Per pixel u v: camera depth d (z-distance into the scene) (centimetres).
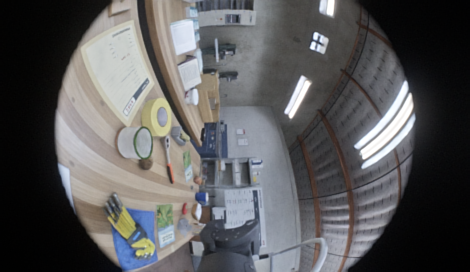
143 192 26.2
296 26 172.2
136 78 24.7
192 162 85.1
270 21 173.8
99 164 11.2
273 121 394.8
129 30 12.2
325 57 232.6
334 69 261.1
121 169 19.0
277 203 241.0
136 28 14.7
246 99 405.2
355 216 144.1
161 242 22.1
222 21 144.6
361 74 171.1
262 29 196.1
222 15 132.7
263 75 320.3
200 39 213.2
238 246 8.7
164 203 37.0
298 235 175.7
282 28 186.3
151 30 24.9
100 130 12.7
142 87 28.9
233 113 411.8
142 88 29.0
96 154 10.8
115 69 14.4
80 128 6.0
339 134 339.1
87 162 7.3
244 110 421.7
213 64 282.3
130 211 16.5
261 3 130.7
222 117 400.0
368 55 99.4
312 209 440.3
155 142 39.1
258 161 268.8
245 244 9.1
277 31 196.3
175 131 53.4
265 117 404.5
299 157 670.8
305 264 218.5
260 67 296.4
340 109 323.3
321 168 446.2
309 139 569.3
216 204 241.3
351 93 247.0
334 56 217.6
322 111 443.7
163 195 38.1
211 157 278.2
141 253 8.5
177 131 53.5
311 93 373.6
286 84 346.7
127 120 23.1
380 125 44.6
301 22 157.2
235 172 258.5
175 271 57.2
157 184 35.9
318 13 111.2
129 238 8.6
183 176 64.2
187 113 78.9
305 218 476.6
